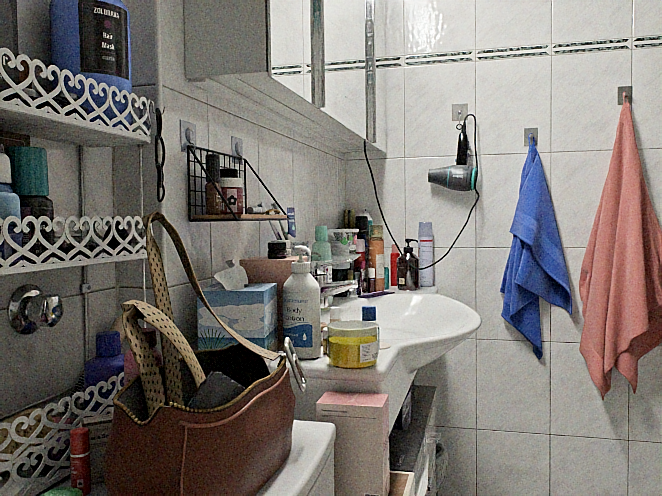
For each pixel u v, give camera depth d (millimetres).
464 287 2110
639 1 1930
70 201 867
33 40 796
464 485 2143
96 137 803
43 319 757
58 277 842
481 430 2119
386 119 2151
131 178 960
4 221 596
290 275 1087
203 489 564
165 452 558
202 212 1071
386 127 2153
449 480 2155
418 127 2124
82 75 712
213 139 1127
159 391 696
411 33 2115
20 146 670
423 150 2124
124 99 805
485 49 2056
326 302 1593
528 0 2013
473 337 2111
